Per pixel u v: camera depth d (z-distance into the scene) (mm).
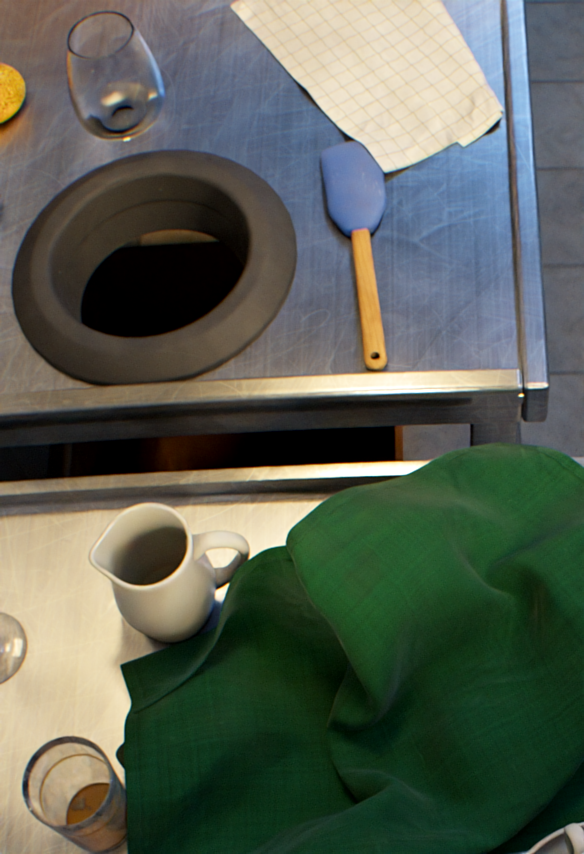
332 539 989
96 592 1089
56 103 1220
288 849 973
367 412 1147
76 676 1070
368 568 988
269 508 1112
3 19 1253
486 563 1051
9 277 1162
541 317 1142
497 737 1022
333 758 1047
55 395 1115
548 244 2215
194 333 1123
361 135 1201
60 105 1219
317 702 1064
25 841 1032
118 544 1013
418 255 1171
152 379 1124
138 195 1191
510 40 1231
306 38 1242
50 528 1105
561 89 2314
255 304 1137
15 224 1179
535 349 1132
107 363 1120
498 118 1207
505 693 1033
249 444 1959
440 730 1035
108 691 1067
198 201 1198
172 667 1057
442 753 1032
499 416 1162
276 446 1968
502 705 1030
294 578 1006
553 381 2141
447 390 1122
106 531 989
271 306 1144
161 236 2211
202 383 1119
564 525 1054
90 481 1092
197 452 1970
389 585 986
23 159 1200
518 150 1192
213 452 1973
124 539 1019
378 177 1182
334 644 1059
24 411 1112
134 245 2207
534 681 1031
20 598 1087
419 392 1122
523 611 1048
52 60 1236
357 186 1178
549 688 1024
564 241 2218
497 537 1052
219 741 1018
